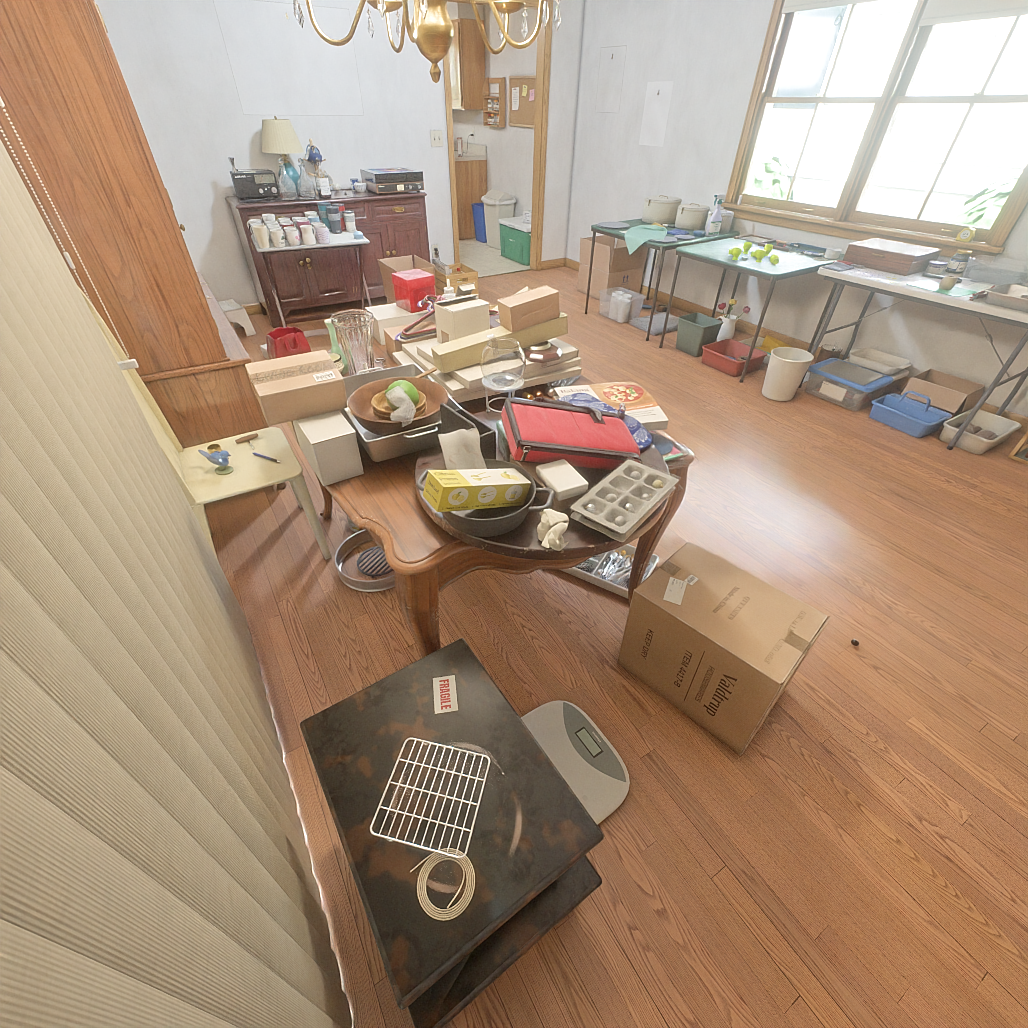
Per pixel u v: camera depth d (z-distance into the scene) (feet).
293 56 12.617
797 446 9.661
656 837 4.554
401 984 2.584
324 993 3.099
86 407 2.724
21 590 1.357
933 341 10.782
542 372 5.680
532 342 5.589
